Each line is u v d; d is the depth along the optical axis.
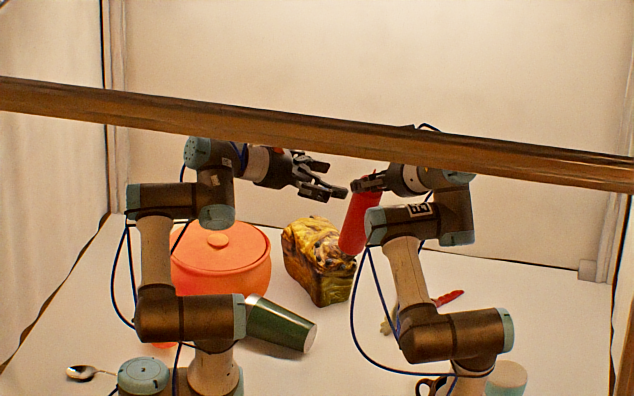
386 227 2.158
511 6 2.766
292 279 2.953
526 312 2.878
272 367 2.669
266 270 2.805
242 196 3.129
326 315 2.837
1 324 2.601
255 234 2.857
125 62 2.994
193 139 2.245
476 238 3.045
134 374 2.274
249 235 2.851
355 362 2.696
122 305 2.835
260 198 3.120
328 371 2.666
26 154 2.615
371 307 2.870
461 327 2.068
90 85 2.916
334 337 2.768
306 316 2.830
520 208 2.995
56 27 2.671
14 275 2.645
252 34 2.920
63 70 2.745
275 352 2.714
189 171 3.120
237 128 1.909
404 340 2.068
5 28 2.426
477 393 2.171
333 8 2.852
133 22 2.960
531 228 3.013
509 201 2.991
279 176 2.301
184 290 2.762
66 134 2.813
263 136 1.898
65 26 2.728
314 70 2.927
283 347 2.730
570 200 2.956
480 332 2.072
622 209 2.888
